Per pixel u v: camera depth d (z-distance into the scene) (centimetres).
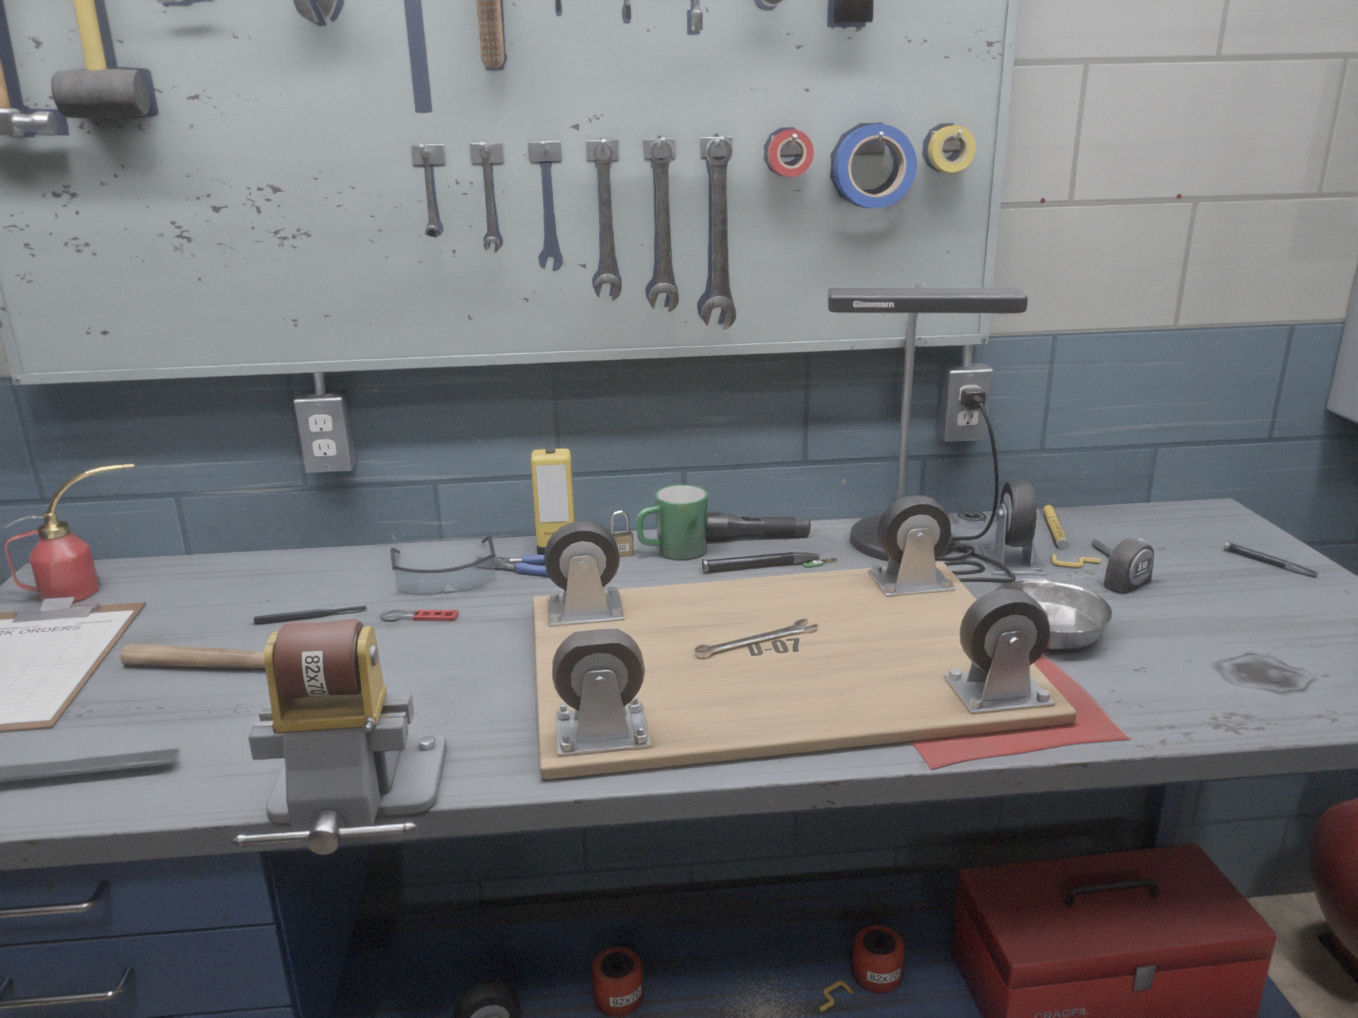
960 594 143.9
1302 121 158.4
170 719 123.3
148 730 121.2
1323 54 155.1
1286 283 167.6
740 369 164.8
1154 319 167.9
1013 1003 155.6
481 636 140.4
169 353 151.2
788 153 148.4
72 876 110.0
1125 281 165.1
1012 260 162.3
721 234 148.1
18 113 135.7
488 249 149.9
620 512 161.0
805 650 131.0
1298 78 156.0
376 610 148.1
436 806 107.2
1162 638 136.1
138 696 128.2
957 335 160.5
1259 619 140.3
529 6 138.8
